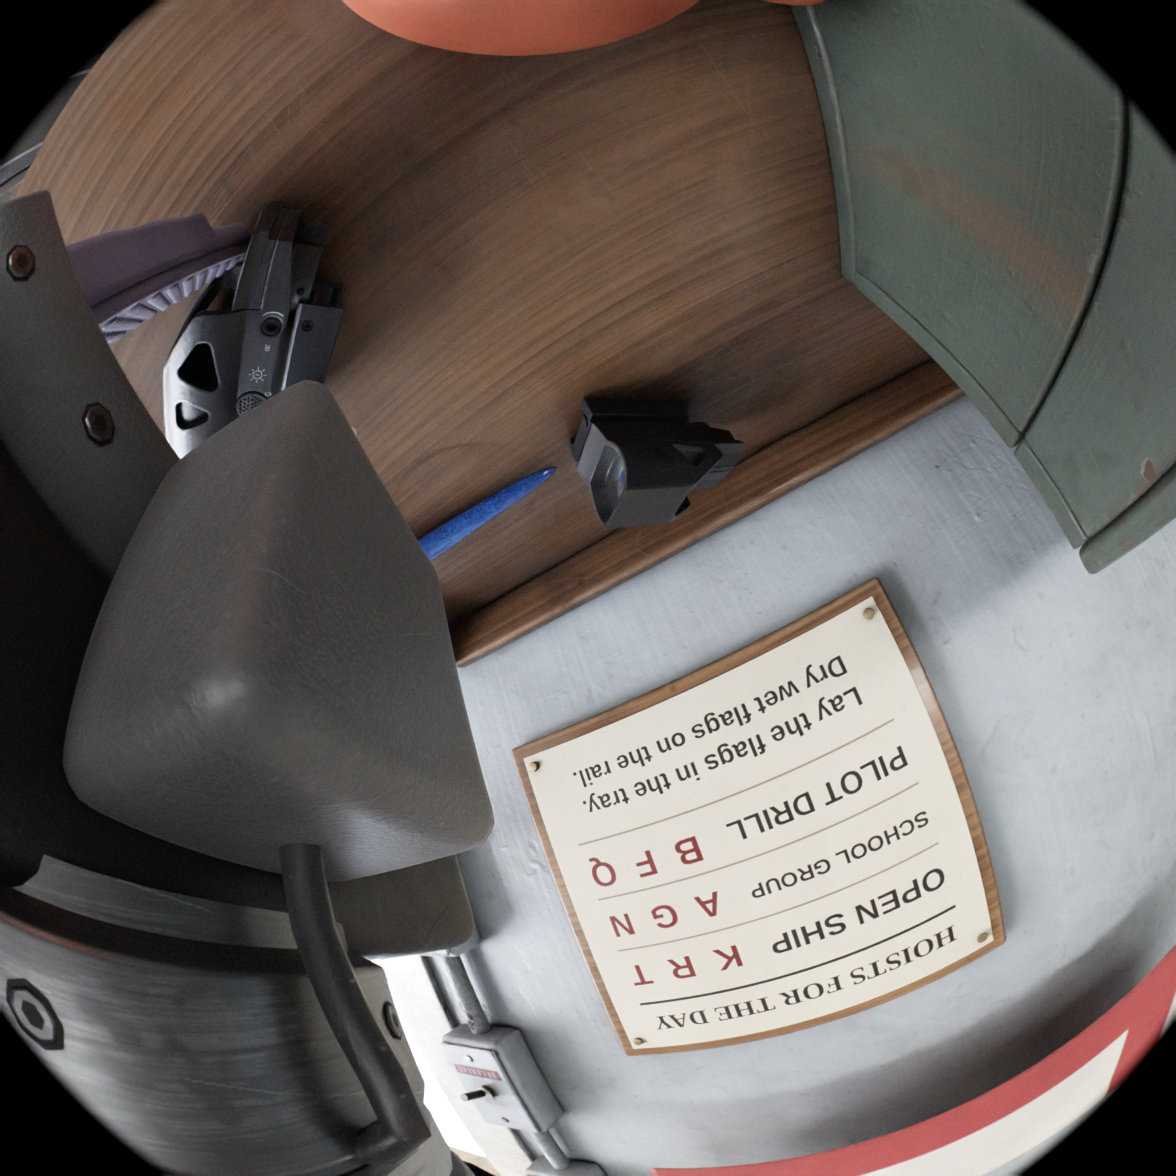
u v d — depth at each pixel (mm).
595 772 277
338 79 51
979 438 222
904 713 206
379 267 113
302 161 70
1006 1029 93
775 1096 153
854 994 162
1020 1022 89
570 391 194
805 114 88
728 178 115
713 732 252
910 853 180
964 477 224
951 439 232
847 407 259
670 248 140
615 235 130
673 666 284
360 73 52
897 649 217
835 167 107
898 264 119
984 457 219
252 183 67
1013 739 175
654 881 240
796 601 260
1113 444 61
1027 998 98
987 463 217
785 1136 128
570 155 99
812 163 109
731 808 235
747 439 268
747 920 209
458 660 344
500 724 329
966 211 68
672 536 293
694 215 128
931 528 230
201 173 53
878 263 130
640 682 291
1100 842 116
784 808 222
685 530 290
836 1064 148
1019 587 193
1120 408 52
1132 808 106
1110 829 114
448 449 199
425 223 106
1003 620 195
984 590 205
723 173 113
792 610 260
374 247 106
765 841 221
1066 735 155
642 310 165
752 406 241
